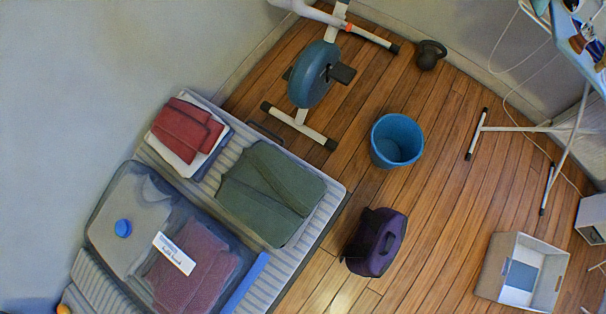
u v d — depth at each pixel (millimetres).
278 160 782
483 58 1200
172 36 826
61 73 502
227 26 1054
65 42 463
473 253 1098
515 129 1051
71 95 573
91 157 761
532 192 1155
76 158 695
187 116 839
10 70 317
